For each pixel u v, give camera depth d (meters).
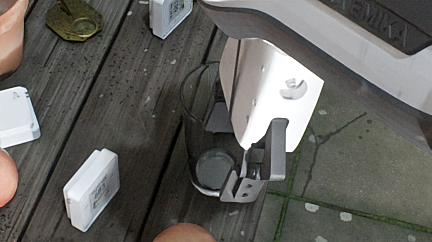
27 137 0.944
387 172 1.953
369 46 0.316
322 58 0.341
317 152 1.979
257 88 0.589
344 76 0.330
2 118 0.938
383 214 1.879
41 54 1.034
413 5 0.296
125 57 1.038
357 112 2.062
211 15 0.422
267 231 1.837
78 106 0.986
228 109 0.651
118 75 1.019
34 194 0.906
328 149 1.986
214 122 0.720
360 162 1.967
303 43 0.352
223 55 0.668
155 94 1.003
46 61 1.027
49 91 0.998
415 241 1.840
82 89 1.002
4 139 0.931
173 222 0.893
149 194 0.913
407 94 0.303
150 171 0.933
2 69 0.985
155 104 0.993
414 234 1.851
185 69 1.030
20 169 0.926
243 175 0.638
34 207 0.905
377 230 1.852
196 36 1.067
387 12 0.306
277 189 1.907
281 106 0.591
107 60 1.033
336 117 2.049
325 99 2.083
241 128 0.618
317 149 1.984
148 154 0.947
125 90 1.004
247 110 0.606
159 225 0.890
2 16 0.906
